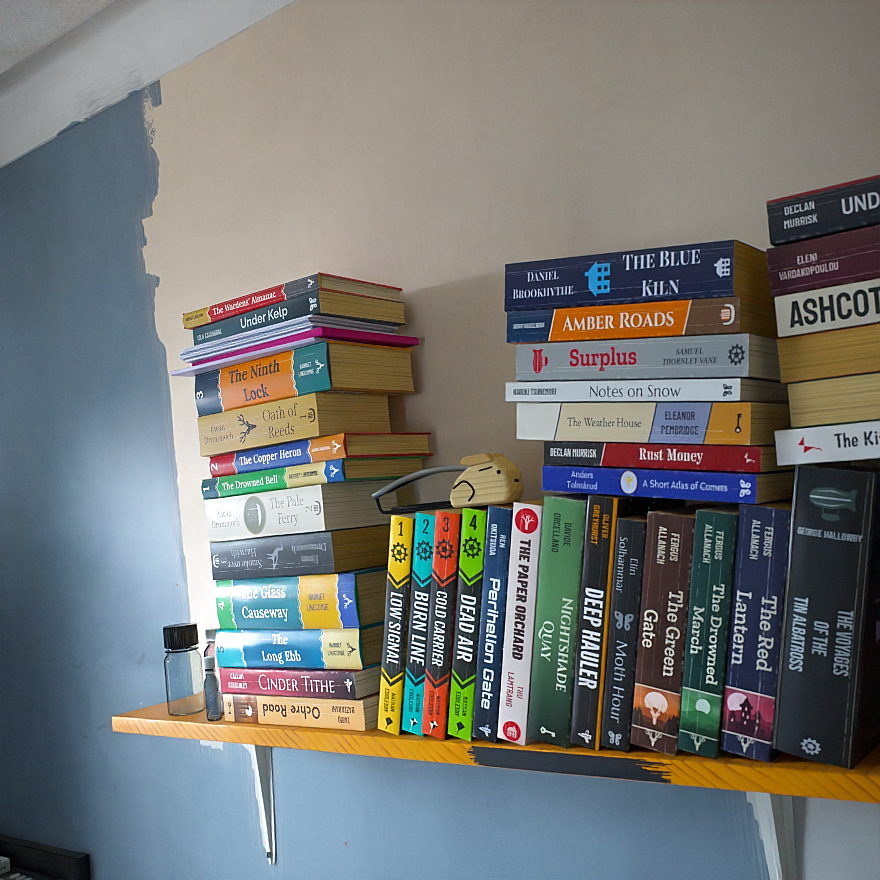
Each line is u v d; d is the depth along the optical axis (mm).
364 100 1138
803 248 694
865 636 654
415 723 885
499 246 1025
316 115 1185
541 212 994
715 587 712
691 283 728
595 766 761
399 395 1065
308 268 1195
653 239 919
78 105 1477
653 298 747
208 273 1308
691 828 899
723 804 881
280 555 996
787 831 845
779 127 848
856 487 652
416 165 1092
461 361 1055
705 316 721
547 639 796
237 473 1050
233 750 1282
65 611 1518
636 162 930
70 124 1495
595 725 771
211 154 1303
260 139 1246
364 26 1138
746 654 700
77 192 1493
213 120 1301
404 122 1102
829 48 822
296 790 1212
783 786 673
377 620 956
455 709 854
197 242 1322
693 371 728
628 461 763
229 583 1047
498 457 848
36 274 1564
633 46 931
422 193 1087
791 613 679
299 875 1209
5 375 1622
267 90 1237
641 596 751
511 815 1019
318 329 957
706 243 721
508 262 1018
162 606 1371
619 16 940
